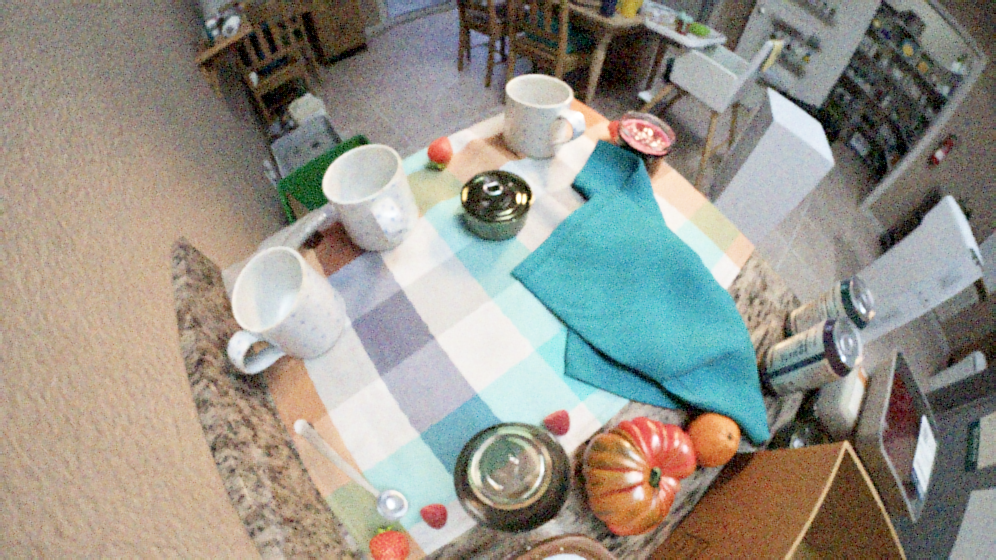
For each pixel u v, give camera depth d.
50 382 0.050
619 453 0.231
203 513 0.120
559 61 1.431
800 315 0.295
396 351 0.313
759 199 1.242
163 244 0.237
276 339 0.246
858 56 1.571
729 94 1.081
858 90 1.839
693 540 0.196
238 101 1.149
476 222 0.349
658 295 0.316
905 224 1.344
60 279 0.078
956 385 0.158
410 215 0.356
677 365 0.277
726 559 0.145
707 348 0.278
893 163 1.474
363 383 0.298
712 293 0.309
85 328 0.094
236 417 0.208
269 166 1.112
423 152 0.433
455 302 0.338
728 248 0.378
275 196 1.102
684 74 1.202
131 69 0.202
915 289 0.716
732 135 1.495
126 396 0.112
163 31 0.329
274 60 1.378
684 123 1.964
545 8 1.194
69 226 0.093
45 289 0.062
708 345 0.281
